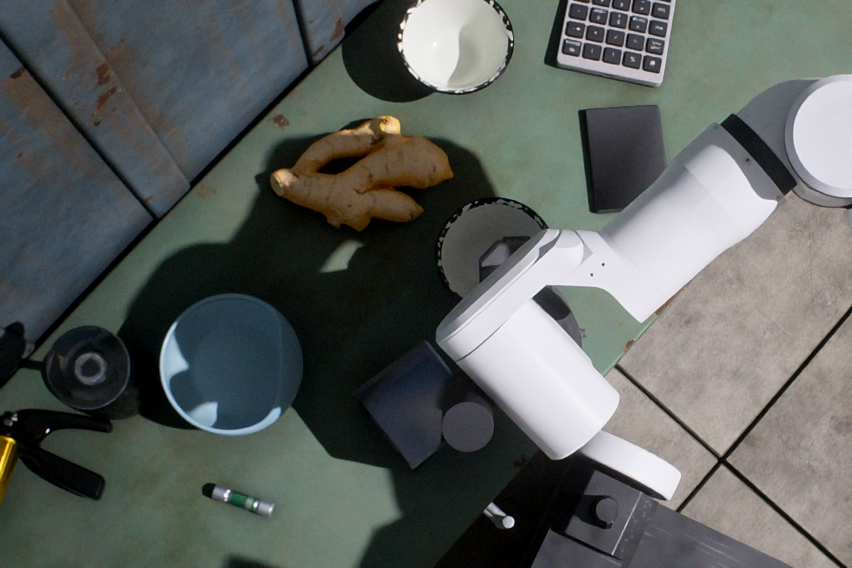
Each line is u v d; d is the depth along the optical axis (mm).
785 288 2277
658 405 2227
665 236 838
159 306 1100
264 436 1101
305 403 1112
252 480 1094
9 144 791
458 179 1166
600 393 869
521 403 853
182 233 1113
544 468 2155
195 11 884
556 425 857
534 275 832
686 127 1213
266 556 1086
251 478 1094
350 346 1126
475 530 2119
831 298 2290
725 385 2232
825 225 2309
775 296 2272
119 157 942
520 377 846
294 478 1101
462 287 1120
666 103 1213
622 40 1200
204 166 1135
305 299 1125
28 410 1066
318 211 1123
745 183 832
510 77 1189
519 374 845
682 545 2006
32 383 1070
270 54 1068
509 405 858
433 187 1161
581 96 1199
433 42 1172
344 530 1102
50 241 961
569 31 1192
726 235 847
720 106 1222
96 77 814
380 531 1108
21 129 791
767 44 1241
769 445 2230
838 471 2246
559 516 1951
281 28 1045
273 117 1144
